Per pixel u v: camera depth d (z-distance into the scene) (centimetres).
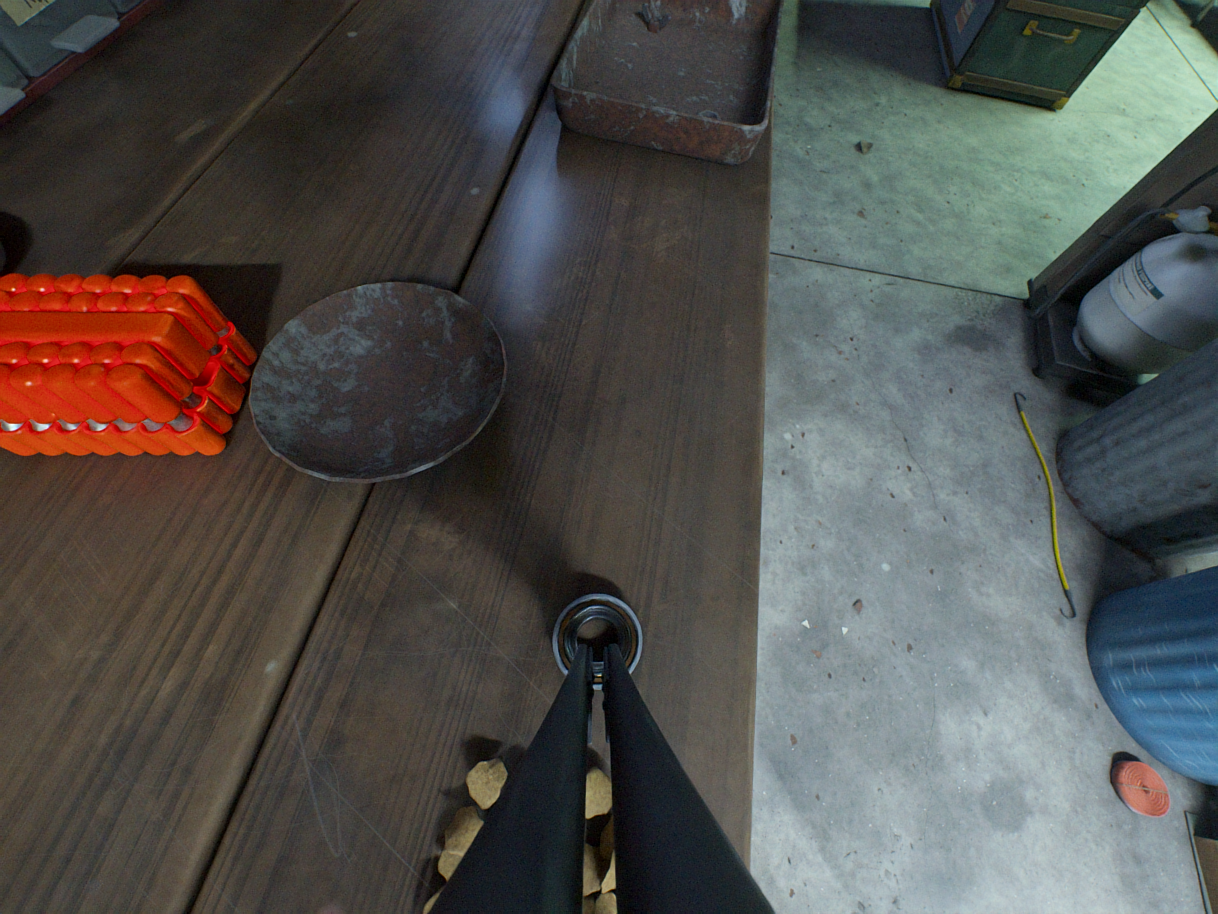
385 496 19.1
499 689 16.4
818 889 84.7
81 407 15.8
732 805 15.4
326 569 17.8
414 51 33.6
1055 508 122.9
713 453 21.1
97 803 14.2
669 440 21.2
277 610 16.9
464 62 33.4
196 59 31.2
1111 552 118.6
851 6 245.2
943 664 103.5
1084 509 121.6
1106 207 183.9
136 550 17.4
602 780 15.0
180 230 24.5
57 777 14.4
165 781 14.5
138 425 17.5
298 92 30.4
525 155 29.3
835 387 134.7
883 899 84.7
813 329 143.8
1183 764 94.1
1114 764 97.0
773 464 122.2
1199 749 89.6
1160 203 121.3
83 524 17.7
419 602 17.4
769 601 106.7
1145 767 95.3
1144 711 95.7
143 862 13.7
